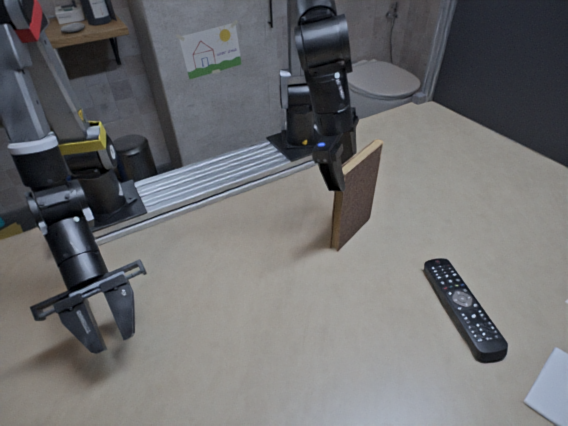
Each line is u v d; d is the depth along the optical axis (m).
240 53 1.812
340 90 0.538
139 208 0.786
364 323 0.621
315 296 0.664
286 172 0.917
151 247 0.767
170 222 0.820
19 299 0.683
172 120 1.846
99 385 0.561
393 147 1.005
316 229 0.787
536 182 0.874
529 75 0.913
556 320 0.612
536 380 0.537
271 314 0.640
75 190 0.544
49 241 0.522
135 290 0.688
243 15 1.714
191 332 0.621
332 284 0.681
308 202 0.852
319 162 0.561
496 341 0.565
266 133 2.164
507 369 0.556
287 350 0.591
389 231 0.775
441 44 1.068
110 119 2.053
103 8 1.534
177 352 0.595
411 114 1.134
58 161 0.520
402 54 2.499
